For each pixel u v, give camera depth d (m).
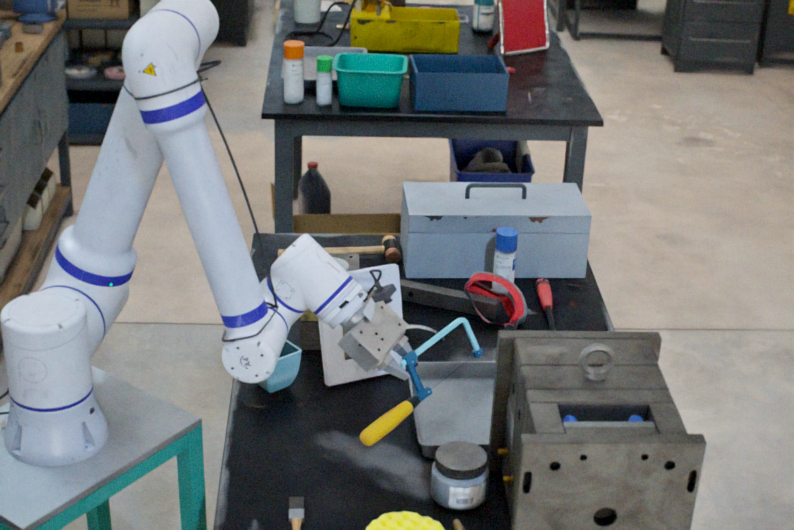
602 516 2.125
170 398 4.234
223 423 4.117
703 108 7.070
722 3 7.439
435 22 4.764
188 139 2.192
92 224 2.420
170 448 2.514
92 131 6.187
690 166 6.281
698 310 4.941
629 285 5.107
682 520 2.109
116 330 4.617
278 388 2.666
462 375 2.742
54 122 5.010
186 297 4.864
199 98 2.185
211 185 2.234
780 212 5.825
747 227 5.659
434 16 4.934
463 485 2.310
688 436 2.054
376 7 4.749
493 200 3.182
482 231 3.120
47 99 4.880
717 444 4.120
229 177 5.915
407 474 2.433
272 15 8.357
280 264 2.421
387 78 4.191
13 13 5.047
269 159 6.129
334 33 4.996
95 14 5.947
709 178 6.153
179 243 5.277
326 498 2.355
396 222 5.051
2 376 4.301
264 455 2.467
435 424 2.588
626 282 5.129
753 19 7.491
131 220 2.430
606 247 5.412
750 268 5.290
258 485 2.380
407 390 2.700
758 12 7.473
